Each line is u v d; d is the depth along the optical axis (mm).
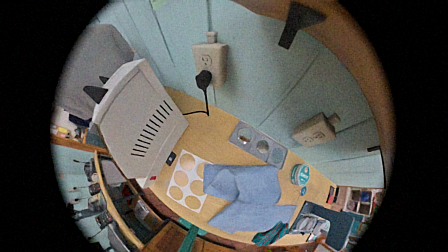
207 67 158
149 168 196
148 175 197
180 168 287
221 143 326
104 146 652
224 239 645
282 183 269
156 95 135
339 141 94
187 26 83
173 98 399
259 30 63
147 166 185
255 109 259
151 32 89
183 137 329
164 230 431
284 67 100
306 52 51
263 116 264
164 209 786
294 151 306
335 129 93
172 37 115
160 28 84
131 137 111
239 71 168
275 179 272
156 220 566
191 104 383
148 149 174
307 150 235
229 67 170
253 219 212
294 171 259
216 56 122
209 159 305
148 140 166
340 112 63
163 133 215
